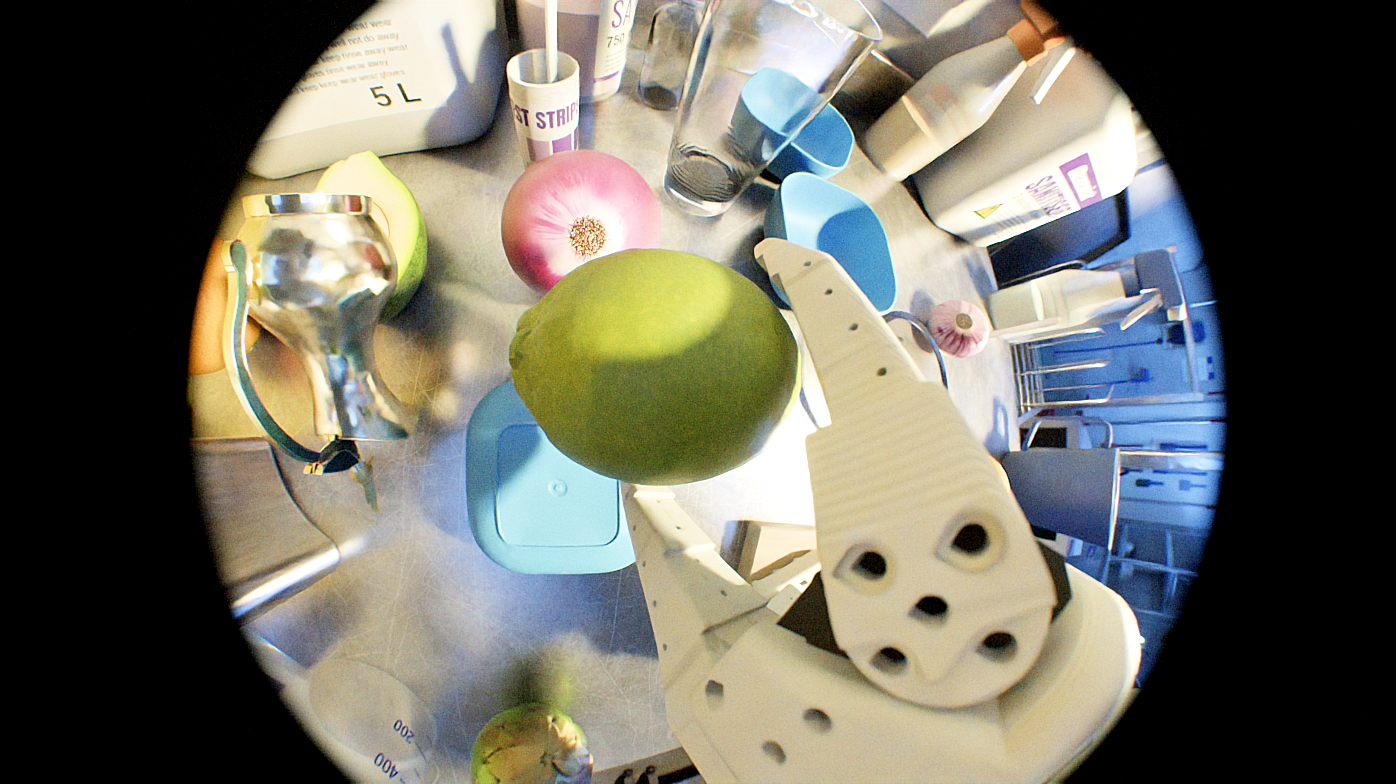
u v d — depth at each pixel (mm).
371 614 104
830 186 180
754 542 175
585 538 114
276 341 92
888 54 192
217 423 72
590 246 106
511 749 85
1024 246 495
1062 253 533
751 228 204
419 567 119
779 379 58
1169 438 1246
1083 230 433
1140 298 373
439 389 132
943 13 135
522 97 90
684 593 56
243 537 57
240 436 73
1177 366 1164
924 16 142
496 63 115
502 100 143
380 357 119
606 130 170
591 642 149
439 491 128
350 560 103
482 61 97
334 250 53
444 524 127
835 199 193
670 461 54
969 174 232
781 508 198
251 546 58
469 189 138
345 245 56
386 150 109
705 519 179
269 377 90
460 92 99
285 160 75
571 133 121
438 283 132
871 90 230
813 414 211
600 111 168
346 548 103
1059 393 2216
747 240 202
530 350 50
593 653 149
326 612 92
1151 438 1390
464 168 136
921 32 159
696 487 179
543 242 100
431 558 123
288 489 92
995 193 223
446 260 134
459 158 134
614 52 132
